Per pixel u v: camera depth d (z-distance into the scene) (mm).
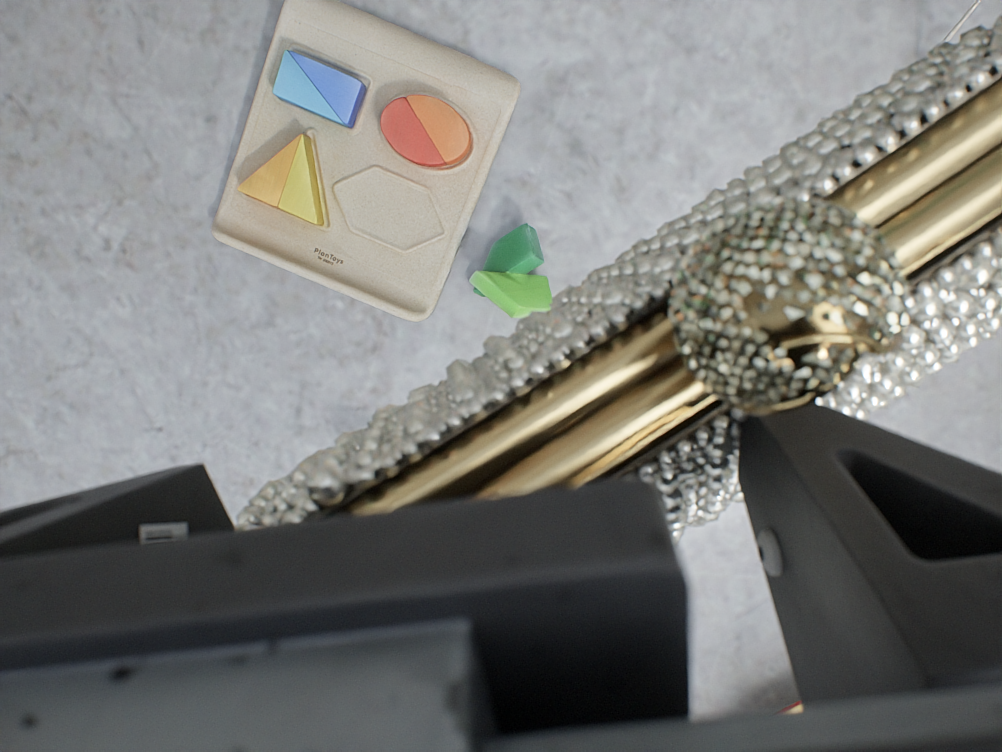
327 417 525
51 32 500
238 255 513
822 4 475
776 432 83
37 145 510
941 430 506
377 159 487
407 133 467
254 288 516
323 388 522
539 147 495
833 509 70
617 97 488
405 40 473
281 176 479
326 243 500
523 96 491
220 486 535
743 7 478
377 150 486
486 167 482
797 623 83
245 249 491
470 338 513
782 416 85
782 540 84
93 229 516
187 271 516
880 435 79
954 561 62
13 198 515
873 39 476
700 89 485
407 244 497
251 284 515
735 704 538
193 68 498
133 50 499
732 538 522
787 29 478
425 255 497
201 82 499
